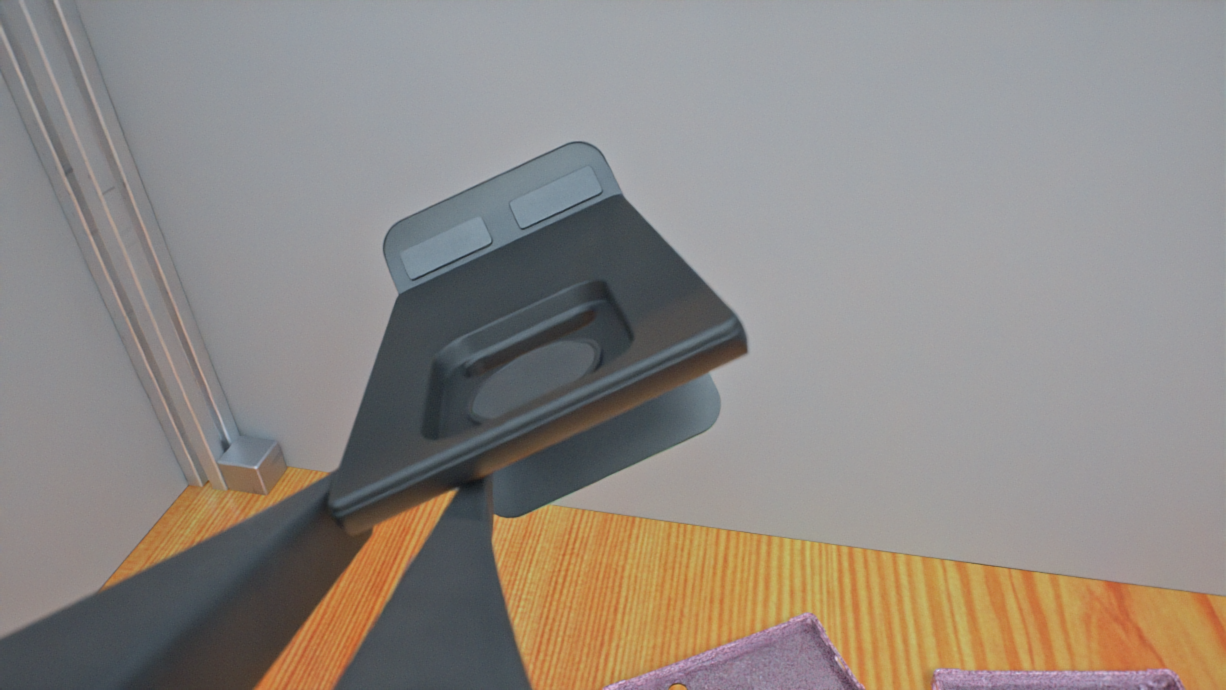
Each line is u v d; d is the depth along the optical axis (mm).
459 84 486
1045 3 397
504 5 453
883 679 551
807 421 581
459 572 114
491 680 87
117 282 595
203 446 680
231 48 503
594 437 257
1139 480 551
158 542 664
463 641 95
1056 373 516
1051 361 512
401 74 490
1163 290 469
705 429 254
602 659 569
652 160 489
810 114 453
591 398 141
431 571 115
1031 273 481
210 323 649
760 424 592
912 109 440
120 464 635
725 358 144
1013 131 436
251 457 695
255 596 119
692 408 256
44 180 541
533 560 643
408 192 538
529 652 575
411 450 147
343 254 580
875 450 584
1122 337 492
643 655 571
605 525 671
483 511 140
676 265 177
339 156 533
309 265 592
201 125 541
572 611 603
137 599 105
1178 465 538
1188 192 434
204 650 105
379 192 543
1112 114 420
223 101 526
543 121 489
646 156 488
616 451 255
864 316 521
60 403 573
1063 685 541
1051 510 583
